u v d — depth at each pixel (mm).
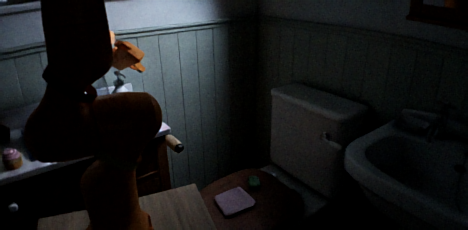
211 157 1775
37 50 1089
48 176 917
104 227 621
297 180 1446
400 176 984
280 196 1270
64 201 972
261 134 1881
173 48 1419
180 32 1414
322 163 1268
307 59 1440
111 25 1241
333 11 1279
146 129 589
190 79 1524
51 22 469
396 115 1151
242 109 1798
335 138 1182
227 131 1784
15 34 1040
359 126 1213
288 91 1382
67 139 521
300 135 1333
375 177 782
